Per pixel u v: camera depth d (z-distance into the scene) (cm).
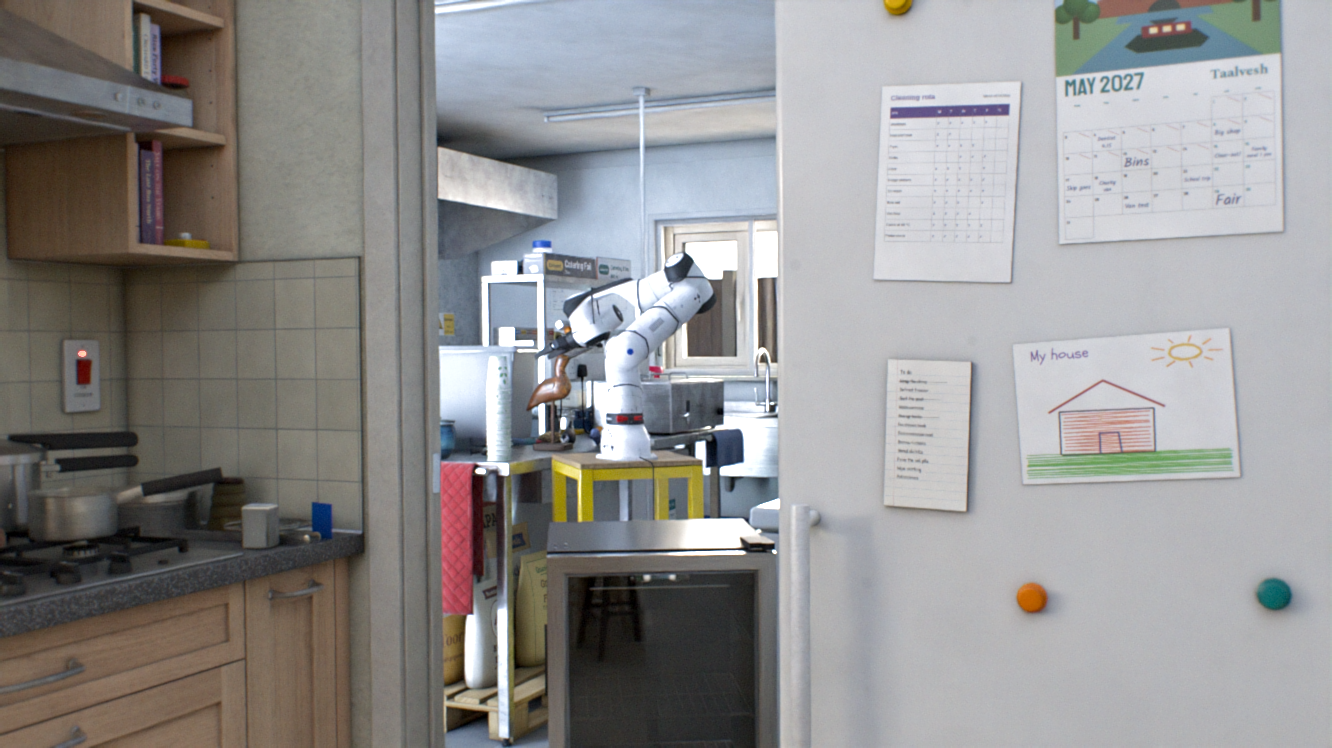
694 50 519.0
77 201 245.8
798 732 142.9
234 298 267.3
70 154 246.2
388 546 252.6
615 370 416.3
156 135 253.0
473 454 446.4
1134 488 133.8
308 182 259.9
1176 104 131.0
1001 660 139.7
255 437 266.0
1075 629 136.5
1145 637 133.7
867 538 145.4
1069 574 136.6
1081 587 136.2
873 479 144.9
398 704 252.6
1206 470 130.8
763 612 275.5
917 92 141.6
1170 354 131.9
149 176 249.9
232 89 265.1
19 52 204.2
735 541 289.2
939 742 142.7
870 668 145.6
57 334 264.2
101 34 242.2
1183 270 131.3
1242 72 128.5
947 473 140.9
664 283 430.5
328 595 252.5
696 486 402.7
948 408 140.7
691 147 757.5
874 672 145.5
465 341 805.4
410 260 254.0
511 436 460.7
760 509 340.2
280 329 262.7
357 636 258.0
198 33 267.5
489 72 556.8
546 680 272.8
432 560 259.4
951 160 140.3
